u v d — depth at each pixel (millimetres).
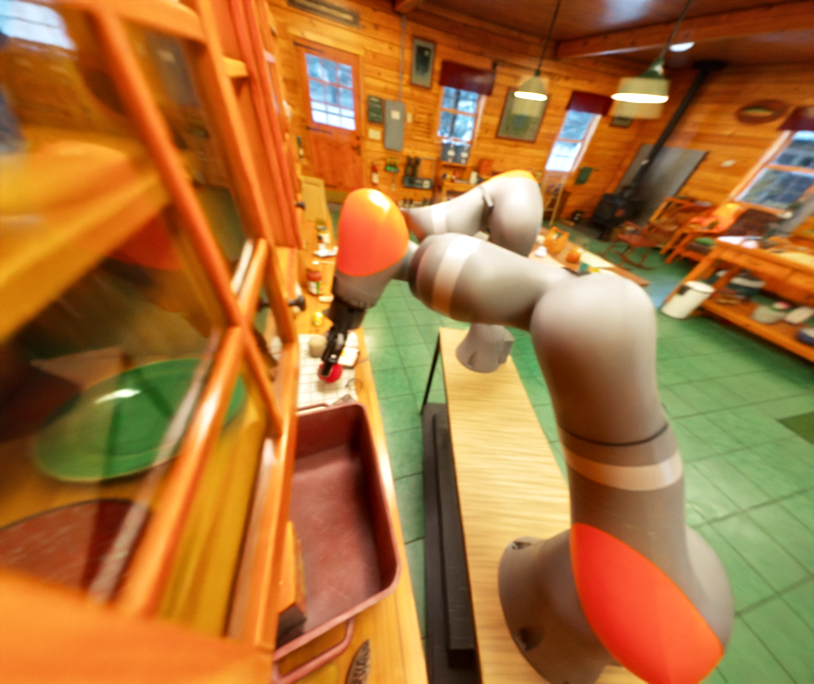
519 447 1002
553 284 398
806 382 3124
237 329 229
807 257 3370
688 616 363
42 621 76
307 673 424
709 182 5749
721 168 5599
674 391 2713
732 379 2988
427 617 1176
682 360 3134
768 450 2334
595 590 406
